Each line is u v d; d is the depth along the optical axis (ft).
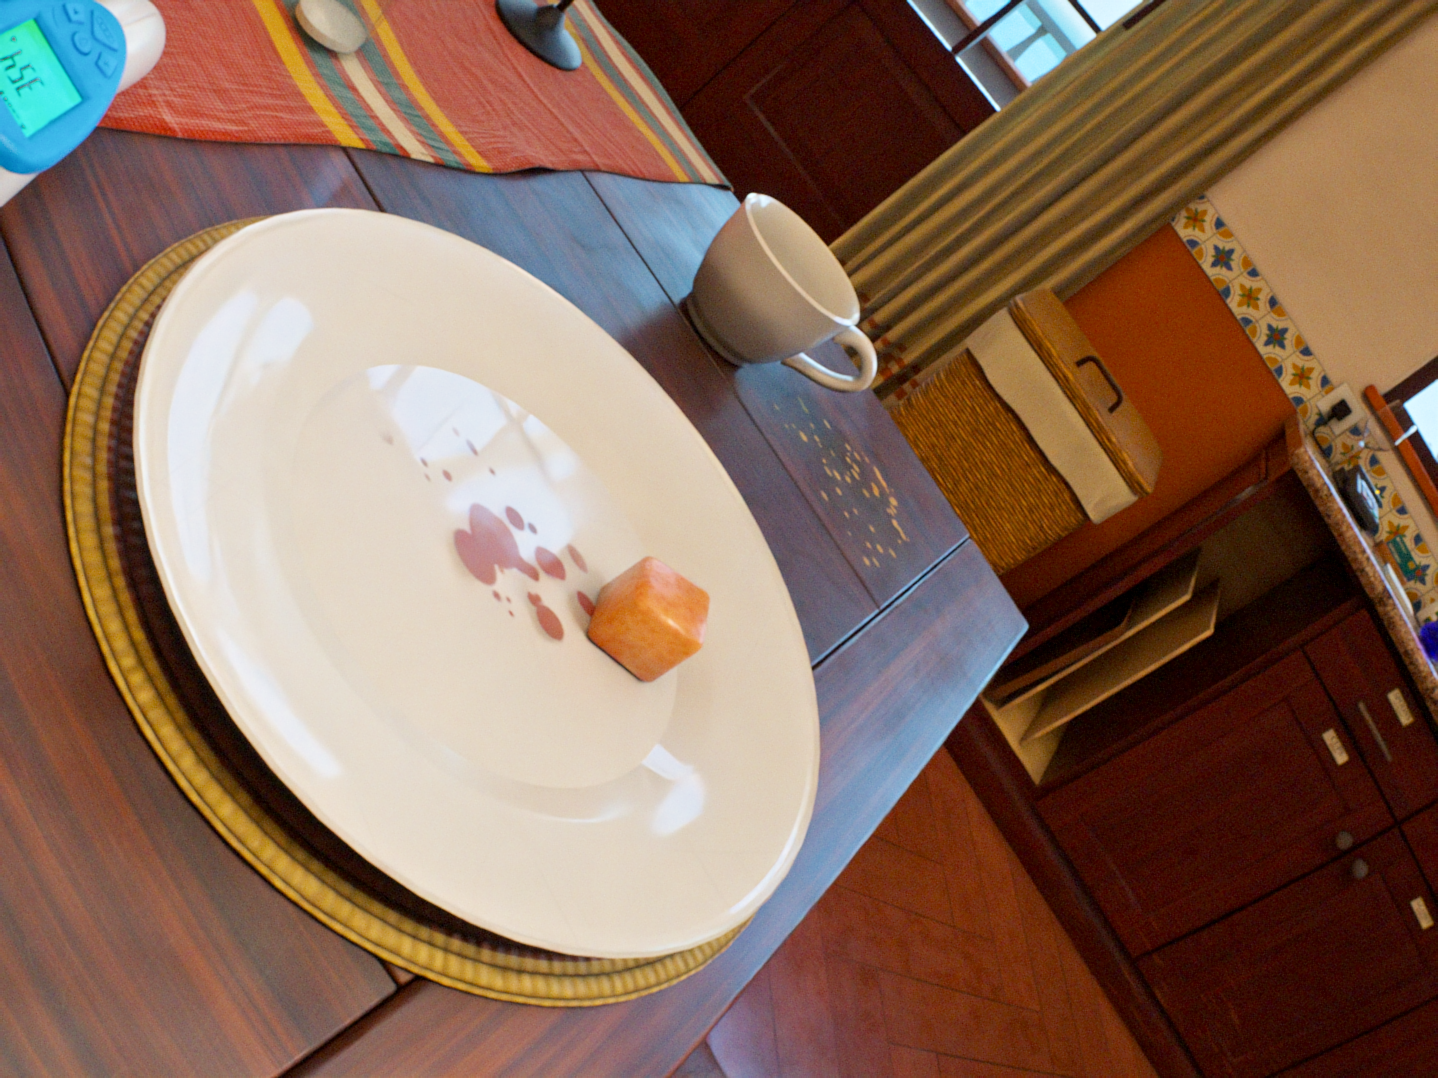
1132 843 6.921
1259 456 7.325
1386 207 6.863
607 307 1.788
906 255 8.214
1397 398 7.404
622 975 1.051
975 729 7.306
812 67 9.277
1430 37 6.427
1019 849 7.298
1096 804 6.985
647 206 2.123
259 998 0.779
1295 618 6.597
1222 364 7.631
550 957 1.000
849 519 2.018
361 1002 0.845
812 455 2.049
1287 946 6.559
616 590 1.274
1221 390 7.671
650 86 2.469
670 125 2.451
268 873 0.838
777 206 2.014
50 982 0.656
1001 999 6.234
